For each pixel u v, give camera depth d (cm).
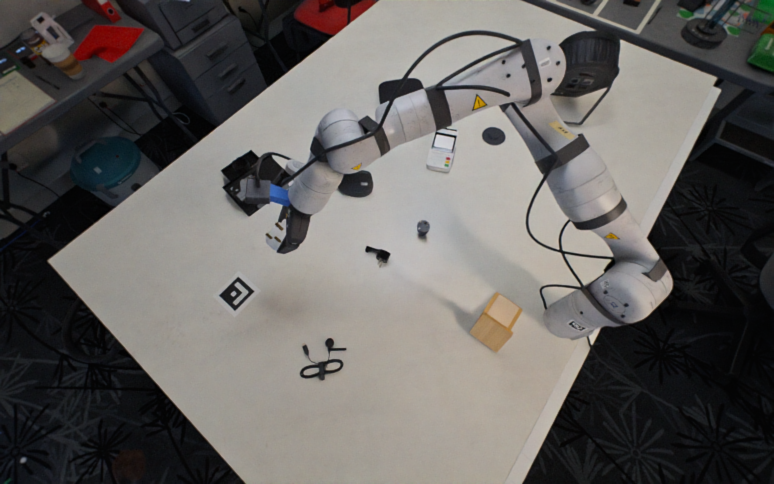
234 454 75.3
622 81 122.7
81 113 191.6
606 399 151.6
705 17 139.5
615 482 138.5
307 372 82.4
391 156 110.2
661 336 162.8
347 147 50.3
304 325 87.3
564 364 82.0
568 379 80.8
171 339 86.4
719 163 205.3
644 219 98.8
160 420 151.6
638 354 159.5
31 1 153.6
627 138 111.4
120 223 101.4
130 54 147.0
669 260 179.3
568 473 140.1
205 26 172.0
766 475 138.5
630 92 120.2
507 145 111.1
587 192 54.2
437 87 50.2
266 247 97.0
